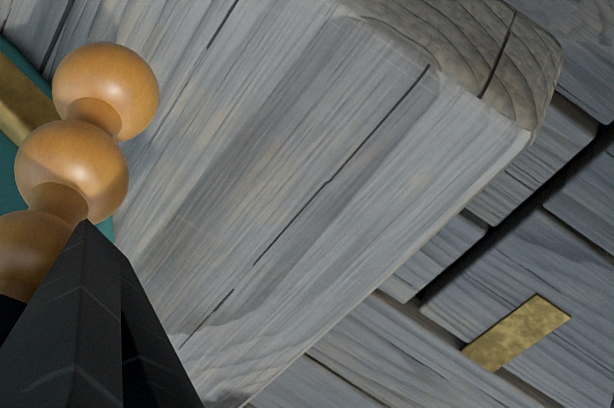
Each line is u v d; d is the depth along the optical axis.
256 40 0.237
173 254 0.298
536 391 0.761
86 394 0.111
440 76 0.225
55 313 0.133
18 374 0.121
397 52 0.224
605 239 0.633
